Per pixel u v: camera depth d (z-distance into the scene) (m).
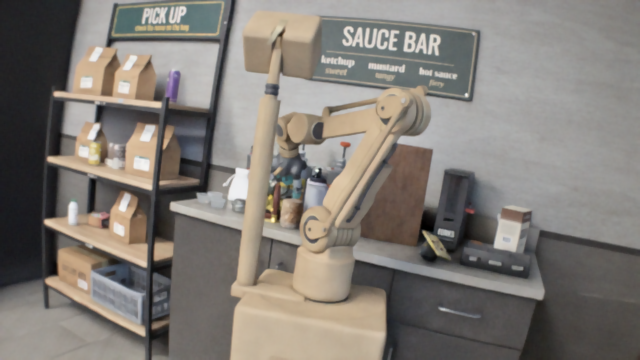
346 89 2.014
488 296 1.314
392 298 1.422
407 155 1.568
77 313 2.408
